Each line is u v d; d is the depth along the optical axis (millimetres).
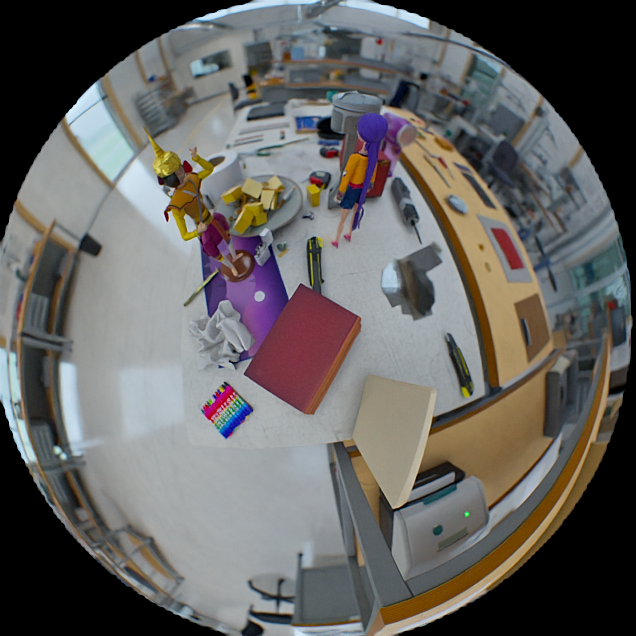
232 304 382
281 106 662
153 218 1414
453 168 569
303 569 558
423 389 159
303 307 306
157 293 1196
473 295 433
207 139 1862
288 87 1058
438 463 298
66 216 892
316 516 835
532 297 406
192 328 304
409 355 360
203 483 868
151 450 896
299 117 623
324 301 309
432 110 2203
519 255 450
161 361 1070
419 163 547
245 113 702
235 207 400
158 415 973
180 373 1057
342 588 356
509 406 321
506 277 418
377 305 386
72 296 1202
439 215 506
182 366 348
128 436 900
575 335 1145
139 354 1075
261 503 855
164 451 907
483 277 415
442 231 524
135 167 1877
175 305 1172
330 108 706
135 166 1893
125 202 1561
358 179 227
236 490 873
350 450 341
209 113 2392
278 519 822
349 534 275
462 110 1356
